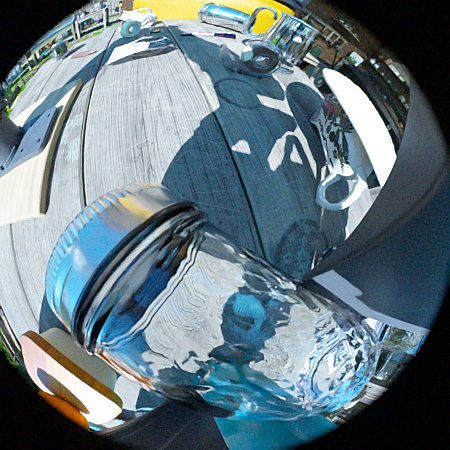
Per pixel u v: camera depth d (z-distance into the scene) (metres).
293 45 0.131
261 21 0.264
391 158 0.064
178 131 0.149
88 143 0.128
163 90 0.153
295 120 0.189
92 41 0.138
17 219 0.085
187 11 0.217
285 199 0.164
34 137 0.088
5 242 0.080
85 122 0.133
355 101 0.070
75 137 0.124
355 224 0.193
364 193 0.214
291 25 0.088
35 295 0.089
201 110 0.158
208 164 0.151
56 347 0.057
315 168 0.183
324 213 0.176
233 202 0.151
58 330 0.082
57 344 0.062
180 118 0.152
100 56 0.139
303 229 0.165
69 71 0.122
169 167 0.143
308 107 0.206
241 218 0.151
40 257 0.100
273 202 0.160
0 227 0.077
